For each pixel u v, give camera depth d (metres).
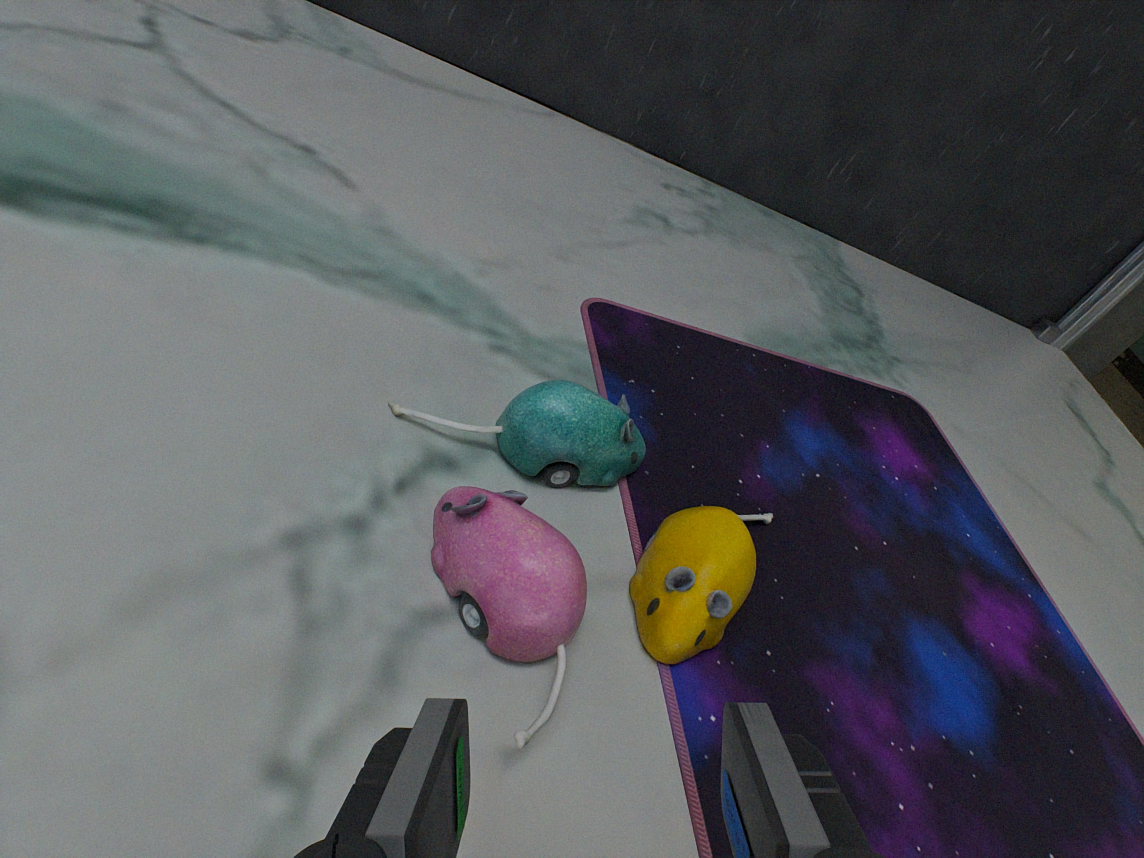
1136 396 3.571
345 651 0.211
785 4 0.558
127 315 0.264
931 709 0.296
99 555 0.201
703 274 0.503
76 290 0.262
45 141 0.312
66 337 0.246
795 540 0.336
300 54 0.480
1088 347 2.393
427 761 0.106
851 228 0.687
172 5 0.453
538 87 0.603
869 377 0.501
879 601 0.331
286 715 0.192
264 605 0.211
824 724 0.267
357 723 0.199
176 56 0.410
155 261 0.289
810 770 0.109
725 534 0.264
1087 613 0.404
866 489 0.394
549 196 0.487
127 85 0.369
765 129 0.622
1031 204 0.670
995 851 0.258
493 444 0.298
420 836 0.092
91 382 0.238
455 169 0.457
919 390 0.522
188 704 0.184
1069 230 0.687
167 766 0.173
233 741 0.183
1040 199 0.666
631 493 0.311
